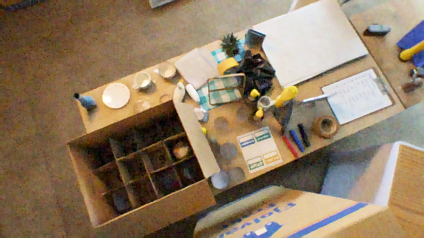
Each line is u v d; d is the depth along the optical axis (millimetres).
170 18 2304
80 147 1094
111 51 2238
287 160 1260
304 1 1673
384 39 1445
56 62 2220
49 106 2131
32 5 2352
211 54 1388
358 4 2313
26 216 1936
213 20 2294
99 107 1333
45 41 2267
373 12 1485
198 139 1070
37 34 2284
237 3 2331
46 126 2092
